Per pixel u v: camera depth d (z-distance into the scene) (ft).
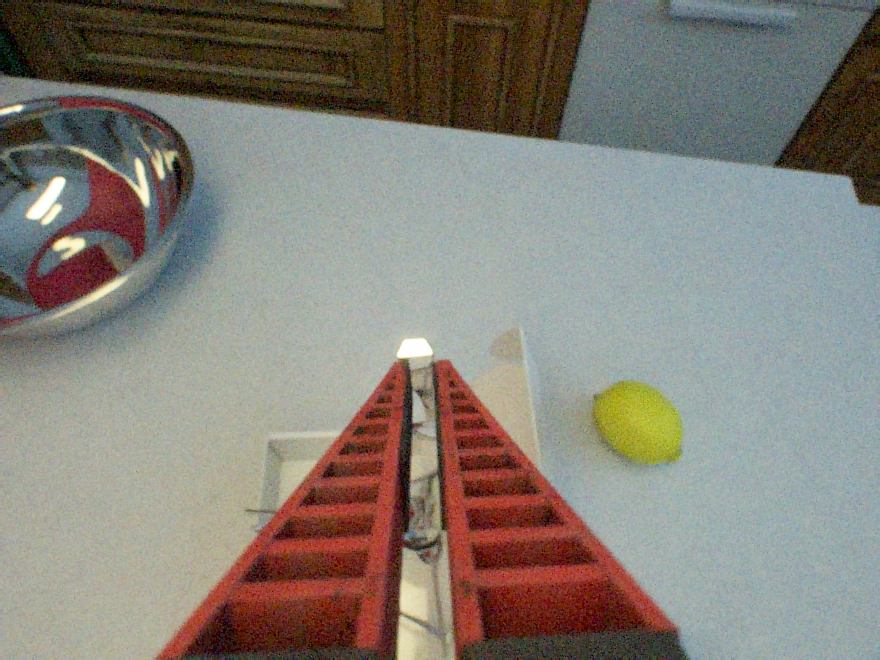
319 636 0.231
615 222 2.598
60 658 1.667
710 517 1.932
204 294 2.334
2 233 2.373
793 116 4.806
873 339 2.316
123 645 1.689
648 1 4.183
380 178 2.697
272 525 0.276
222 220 2.537
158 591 1.766
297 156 2.756
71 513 1.878
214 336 2.235
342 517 0.286
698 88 4.701
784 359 2.256
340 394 2.124
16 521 1.859
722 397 2.163
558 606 0.232
